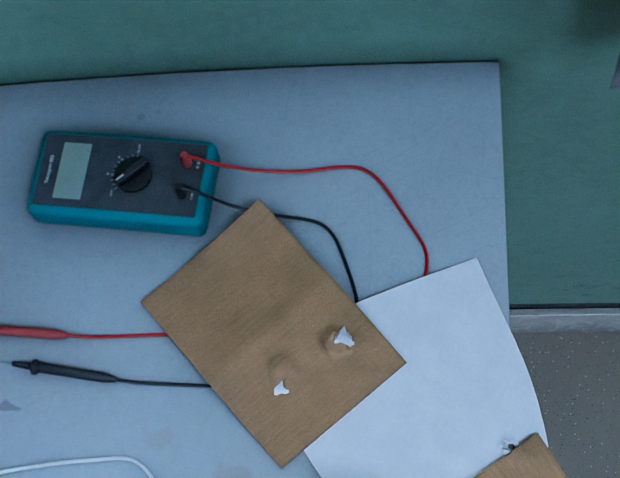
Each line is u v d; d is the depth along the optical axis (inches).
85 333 45.71
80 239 46.53
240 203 46.70
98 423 44.97
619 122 52.91
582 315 75.40
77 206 45.28
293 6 43.97
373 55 47.44
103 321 45.80
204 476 44.48
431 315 45.49
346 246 46.25
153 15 44.11
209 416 44.95
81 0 42.86
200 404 45.05
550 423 77.20
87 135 45.95
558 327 77.47
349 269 45.94
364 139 47.18
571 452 76.79
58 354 45.56
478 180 46.73
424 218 46.44
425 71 47.77
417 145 47.09
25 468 44.53
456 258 46.07
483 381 45.00
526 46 46.94
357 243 46.27
